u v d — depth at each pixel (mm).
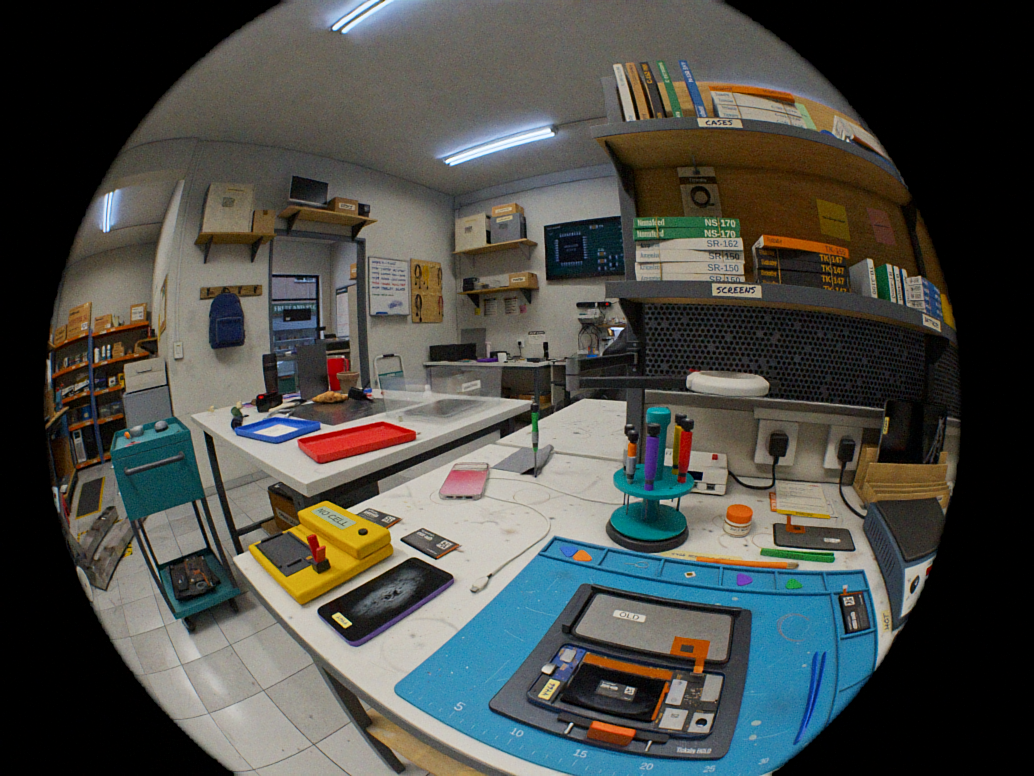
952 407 241
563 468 731
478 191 4221
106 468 2273
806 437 520
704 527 454
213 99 1101
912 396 370
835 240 414
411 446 853
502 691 221
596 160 3282
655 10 851
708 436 631
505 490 637
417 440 889
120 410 2784
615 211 3427
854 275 369
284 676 828
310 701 751
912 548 158
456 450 3414
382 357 3734
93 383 2417
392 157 3044
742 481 584
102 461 2359
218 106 1231
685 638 244
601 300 3718
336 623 289
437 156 3158
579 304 3818
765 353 579
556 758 156
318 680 856
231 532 1401
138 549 1228
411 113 2259
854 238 383
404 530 501
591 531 484
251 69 1016
